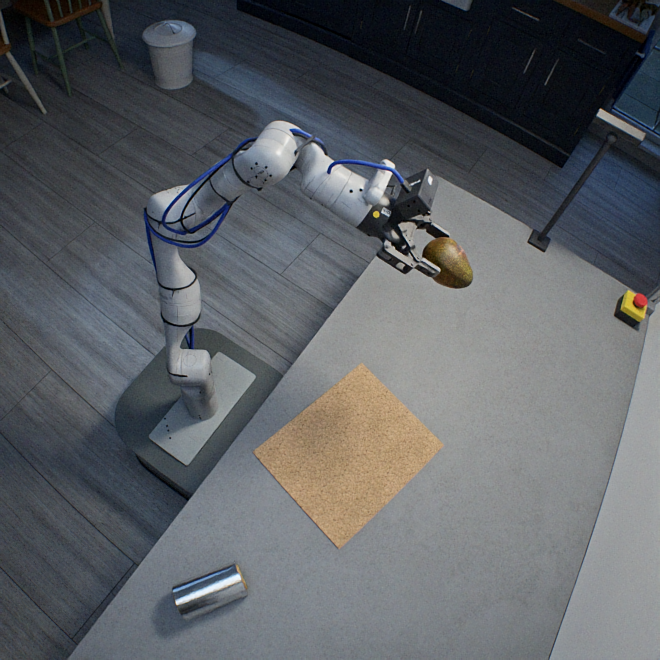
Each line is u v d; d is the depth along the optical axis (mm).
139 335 1858
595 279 1332
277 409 1018
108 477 1563
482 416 1066
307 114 2692
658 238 2579
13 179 2196
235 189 796
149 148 2404
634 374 1177
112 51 2856
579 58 2271
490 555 906
